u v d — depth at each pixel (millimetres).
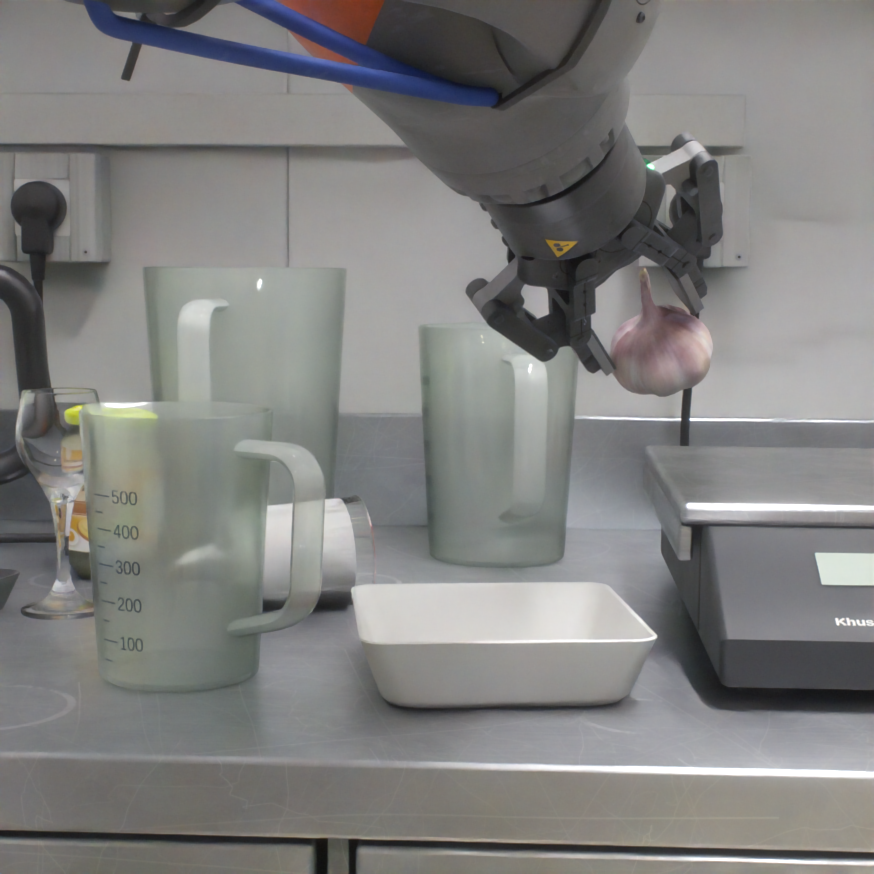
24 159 1262
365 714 764
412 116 645
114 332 1324
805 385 1300
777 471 982
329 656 876
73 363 1329
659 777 687
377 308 1311
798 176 1282
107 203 1299
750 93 1277
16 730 734
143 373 1327
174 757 698
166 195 1309
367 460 1307
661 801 688
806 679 770
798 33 1270
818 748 716
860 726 751
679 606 1012
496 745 717
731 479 944
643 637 786
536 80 591
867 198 1281
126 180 1310
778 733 738
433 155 685
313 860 705
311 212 1305
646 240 799
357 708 775
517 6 548
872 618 781
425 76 599
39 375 1183
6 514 1327
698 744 721
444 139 665
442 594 889
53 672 838
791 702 791
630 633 810
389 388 1318
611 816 690
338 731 736
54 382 1331
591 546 1225
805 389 1300
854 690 814
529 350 827
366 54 593
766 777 684
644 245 801
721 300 1296
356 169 1299
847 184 1281
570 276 797
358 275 1309
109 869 708
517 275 794
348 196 1302
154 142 1283
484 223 1299
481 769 690
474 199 716
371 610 882
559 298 826
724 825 688
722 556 824
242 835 700
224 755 699
